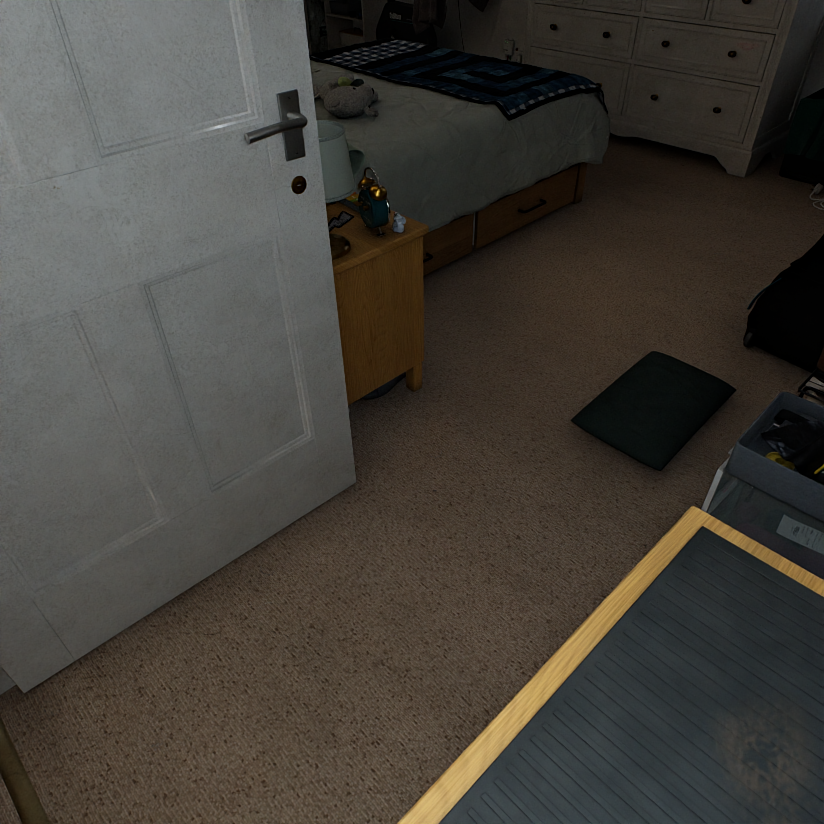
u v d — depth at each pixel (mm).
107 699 1374
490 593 1549
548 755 508
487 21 4787
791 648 571
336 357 1525
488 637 1462
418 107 2661
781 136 3564
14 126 883
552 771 500
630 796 485
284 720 1332
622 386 1965
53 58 876
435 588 1563
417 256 1826
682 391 1938
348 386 1880
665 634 585
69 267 1020
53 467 1182
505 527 1700
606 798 485
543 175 2869
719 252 2825
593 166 3630
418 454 1915
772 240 2899
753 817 473
